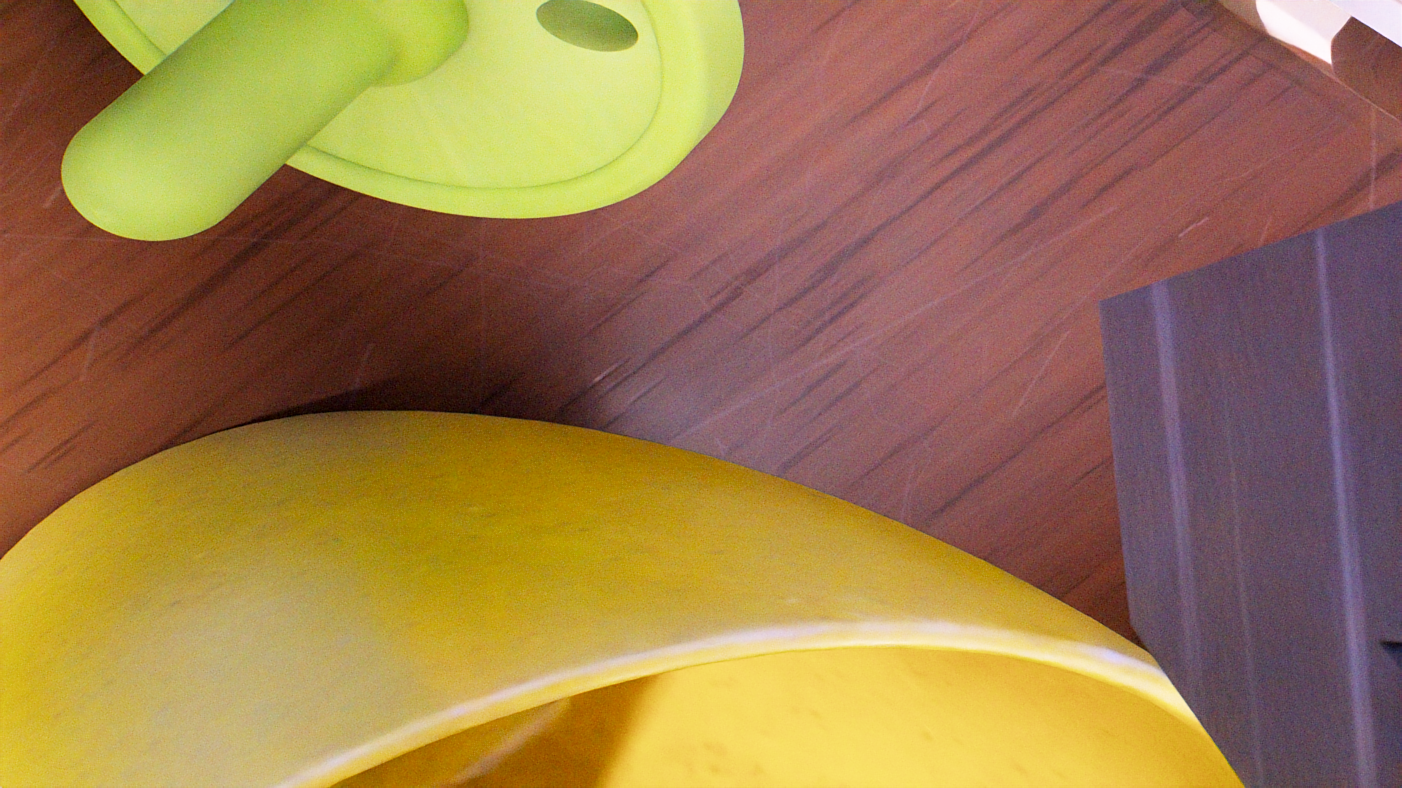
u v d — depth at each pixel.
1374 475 0.062
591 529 0.217
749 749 0.283
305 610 0.209
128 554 0.227
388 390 0.268
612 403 0.280
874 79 0.274
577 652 0.200
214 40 0.208
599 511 0.221
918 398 0.296
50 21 0.235
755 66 0.267
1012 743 0.265
